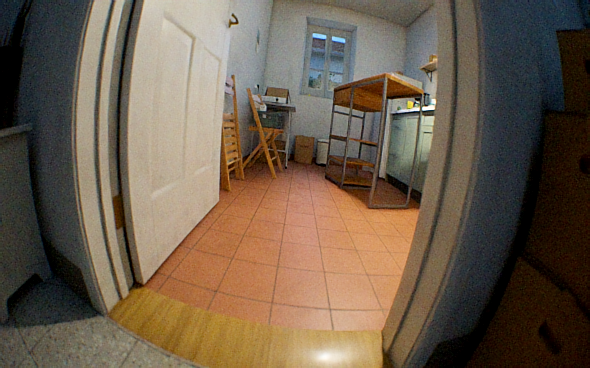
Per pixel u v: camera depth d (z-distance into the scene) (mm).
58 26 223
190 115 830
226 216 1199
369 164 2255
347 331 548
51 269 375
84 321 320
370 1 2718
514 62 227
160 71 558
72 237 350
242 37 1966
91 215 363
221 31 994
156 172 628
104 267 405
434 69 2329
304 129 3637
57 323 242
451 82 321
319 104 3540
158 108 589
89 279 355
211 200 1224
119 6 311
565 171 142
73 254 363
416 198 2101
